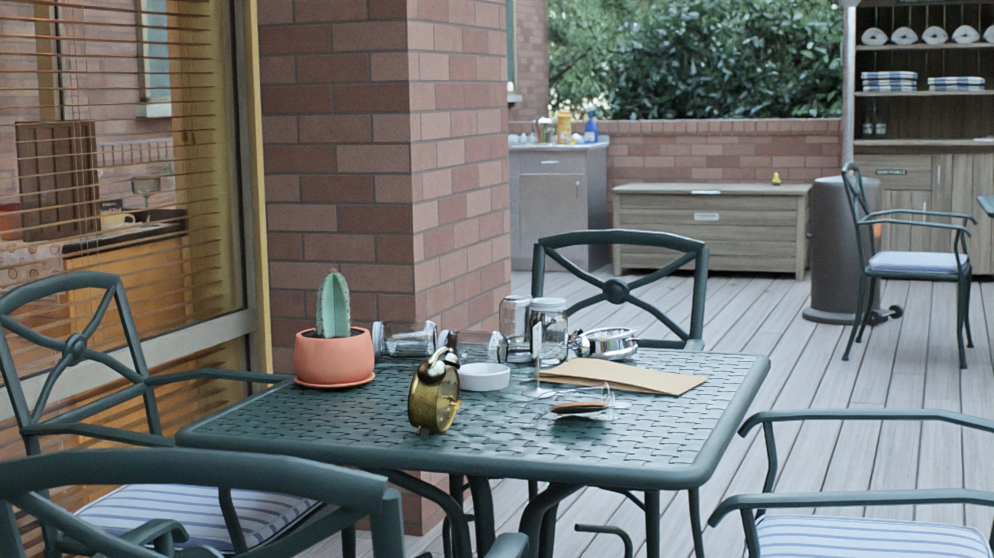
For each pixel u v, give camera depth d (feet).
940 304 24.651
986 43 26.424
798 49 50.313
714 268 28.580
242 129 12.713
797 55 50.018
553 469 6.264
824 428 15.853
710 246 28.540
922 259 19.522
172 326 13.331
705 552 11.688
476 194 13.410
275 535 8.162
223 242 13.159
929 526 7.702
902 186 27.353
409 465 6.508
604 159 30.923
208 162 13.084
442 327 12.612
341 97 11.906
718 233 28.438
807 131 29.435
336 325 8.036
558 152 29.607
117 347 10.945
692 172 30.486
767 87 50.134
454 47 12.694
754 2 49.453
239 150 12.733
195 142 12.922
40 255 11.642
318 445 6.699
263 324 13.102
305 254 12.266
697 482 6.114
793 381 18.436
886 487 13.459
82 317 11.089
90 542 4.510
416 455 6.505
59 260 11.581
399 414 7.343
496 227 14.035
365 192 11.963
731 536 12.091
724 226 28.372
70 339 8.713
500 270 14.202
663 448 6.526
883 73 27.225
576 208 29.655
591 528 8.264
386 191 11.890
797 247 27.878
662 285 27.805
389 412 7.382
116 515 8.227
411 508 12.276
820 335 21.822
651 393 7.710
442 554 11.794
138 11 11.739
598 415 7.231
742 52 50.751
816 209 22.950
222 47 12.843
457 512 7.769
